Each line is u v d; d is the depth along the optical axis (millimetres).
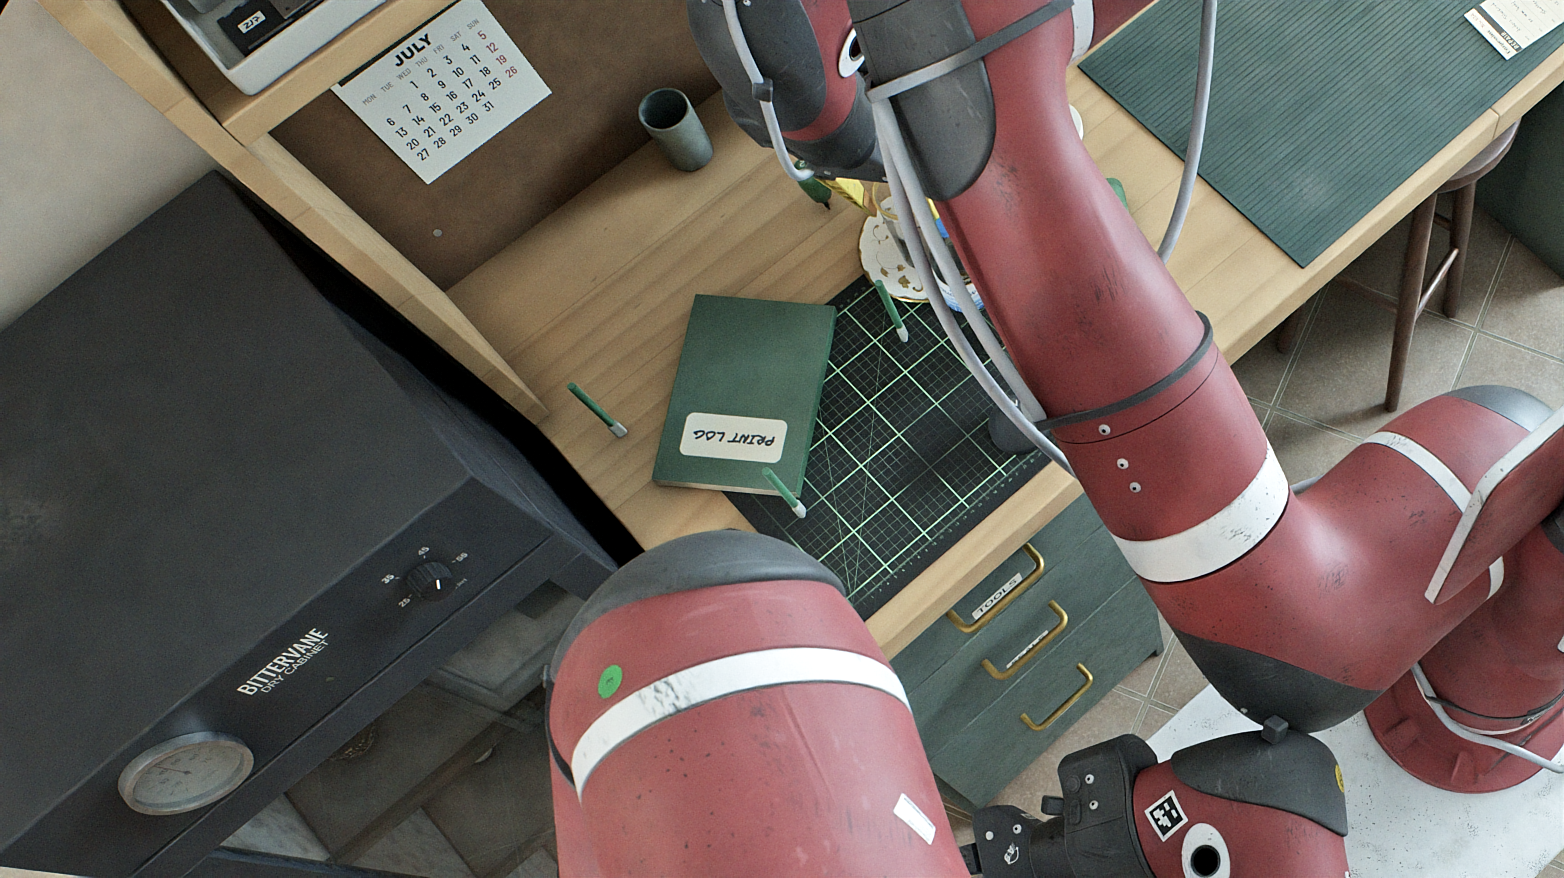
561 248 1176
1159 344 544
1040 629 1423
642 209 1187
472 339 1051
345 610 865
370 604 878
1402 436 713
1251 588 638
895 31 450
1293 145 1207
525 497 968
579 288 1166
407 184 1058
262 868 1004
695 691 316
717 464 1105
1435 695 935
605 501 1112
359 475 858
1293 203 1190
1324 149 1207
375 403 872
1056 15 456
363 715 958
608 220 1184
